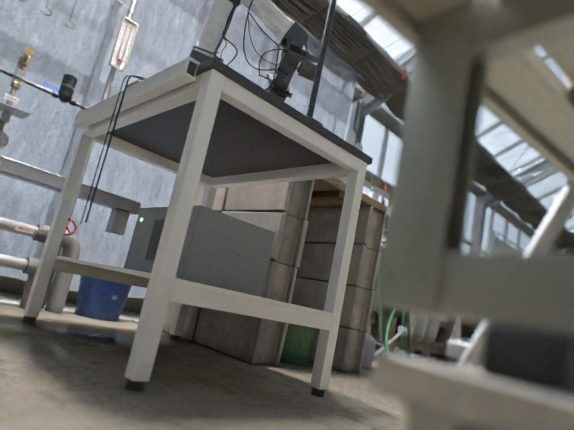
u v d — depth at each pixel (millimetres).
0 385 732
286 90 1451
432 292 344
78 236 2174
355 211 1346
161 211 1267
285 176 1595
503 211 6890
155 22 2468
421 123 399
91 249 2222
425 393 274
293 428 852
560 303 278
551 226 531
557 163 646
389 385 295
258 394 1099
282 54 1411
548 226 532
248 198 1875
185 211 951
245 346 1633
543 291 287
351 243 1332
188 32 2620
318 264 2216
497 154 5740
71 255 1928
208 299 989
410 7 419
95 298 1981
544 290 287
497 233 6425
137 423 688
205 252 1137
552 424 218
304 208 1799
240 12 2866
